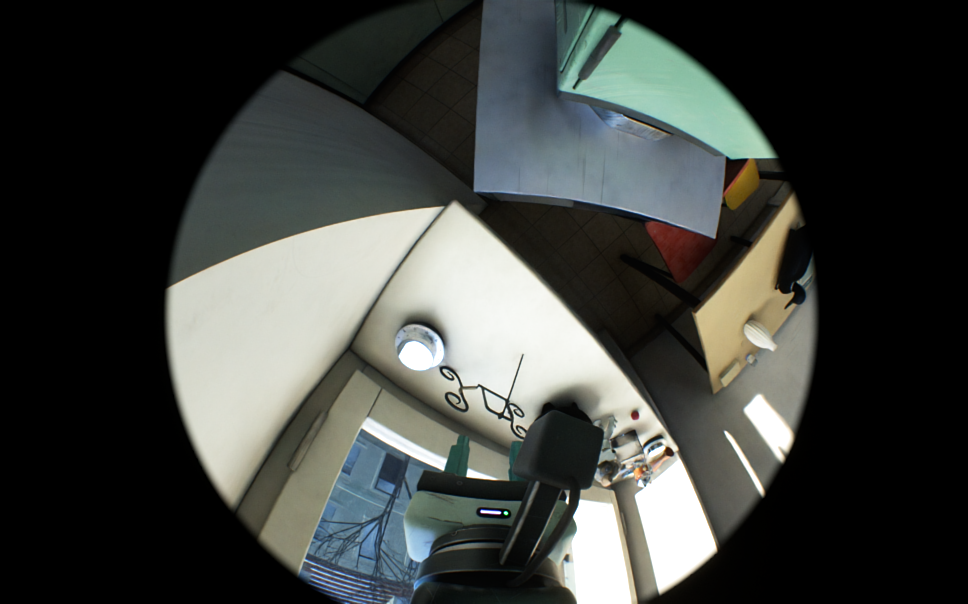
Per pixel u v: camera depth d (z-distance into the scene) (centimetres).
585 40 6.2
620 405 41.5
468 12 48.7
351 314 22.9
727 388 71.9
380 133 38.7
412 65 68.8
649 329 143.4
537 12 11.3
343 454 22.5
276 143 6.8
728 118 6.9
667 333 130.1
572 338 33.6
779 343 52.8
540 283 29.7
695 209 23.6
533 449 6.2
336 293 13.8
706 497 47.7
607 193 24.9
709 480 52.2
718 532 31.5
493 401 41.1
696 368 96.2
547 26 12.7
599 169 23.4
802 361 37.0
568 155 23.0
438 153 98.3
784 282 37.7
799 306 45.8
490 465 39.9
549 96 19.0
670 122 12.4
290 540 9.3
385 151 26.0
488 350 35.2
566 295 134.7
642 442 50.8
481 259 28.5
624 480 66.7
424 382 39.6
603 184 24.3
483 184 25.6
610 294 132.5
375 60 49.6
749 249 42.3
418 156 52.2
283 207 5.5
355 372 33.3
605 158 22.5
